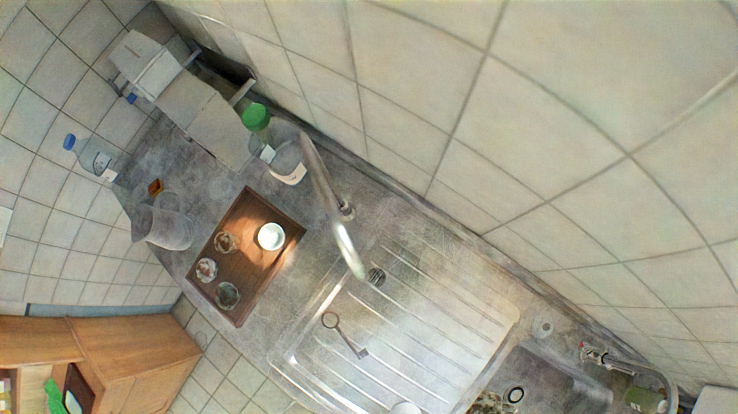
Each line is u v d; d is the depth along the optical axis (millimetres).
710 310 176
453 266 631
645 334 373
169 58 465
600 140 186
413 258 645
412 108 347
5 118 277
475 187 418
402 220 664
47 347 487
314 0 262
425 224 657
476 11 171
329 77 407
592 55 135
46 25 277
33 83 324
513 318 588
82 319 775
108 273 879
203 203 706
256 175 717
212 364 1360
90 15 381
